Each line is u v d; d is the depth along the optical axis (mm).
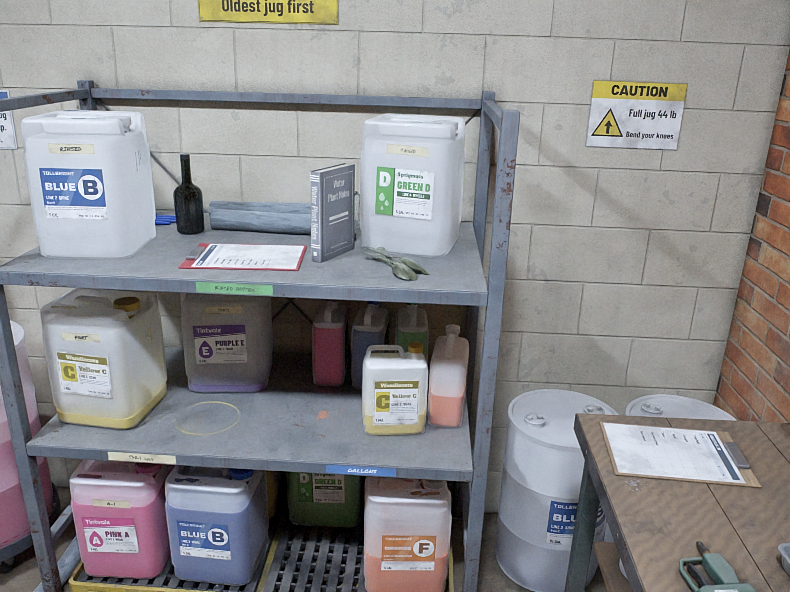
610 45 2114
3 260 2486
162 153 2313
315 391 2269
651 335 2450
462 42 2136
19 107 1835
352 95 2174
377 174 1880
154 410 2123
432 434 2038
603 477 1503
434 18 2115
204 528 2069
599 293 2404
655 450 1601
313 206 1816
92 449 1919
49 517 2428
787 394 2019
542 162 2254
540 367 2519
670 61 2120
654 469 1528
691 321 2422
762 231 2216
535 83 2167
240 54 2185
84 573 2184
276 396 2230
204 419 2082
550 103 2186
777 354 2088
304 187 2328
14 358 1858
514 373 2534
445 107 2169
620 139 2210
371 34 2142
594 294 2407
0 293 1783
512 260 2379
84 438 1963
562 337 2472
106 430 2007
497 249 1645
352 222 1963
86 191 1761
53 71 2235
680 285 2377
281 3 2121
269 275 1757
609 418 1745
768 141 2189
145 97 2208
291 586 2175
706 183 2248
